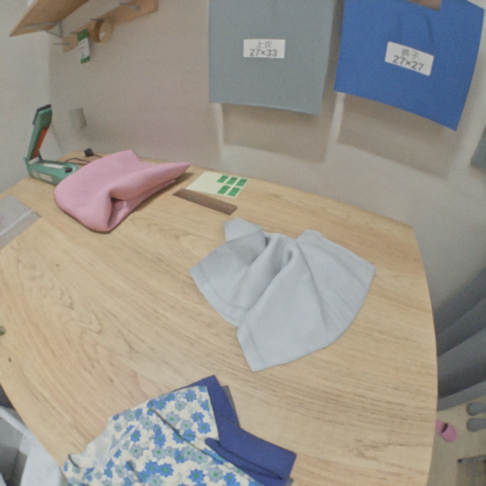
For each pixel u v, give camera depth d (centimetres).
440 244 45.7
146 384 22.2
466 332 38.0
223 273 34.3
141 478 12.4
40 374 20.3
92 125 74.3
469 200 35.1
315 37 29.0
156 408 18.8
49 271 33.9
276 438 18.2
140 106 59.9
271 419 19.9
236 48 36.1
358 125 40.0
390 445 15.7
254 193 54.4
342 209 50.7
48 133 85.3
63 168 58.6
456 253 44.1
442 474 42.1
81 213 40.6
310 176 53.6
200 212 47.9
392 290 32.9
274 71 36.9
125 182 42.7
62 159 82.7
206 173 62.5
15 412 44.6
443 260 47.6
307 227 44.9
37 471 28.2
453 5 12.0
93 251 38.4
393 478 12.5
